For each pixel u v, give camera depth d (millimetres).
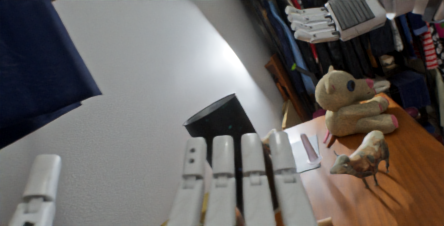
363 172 240
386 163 260
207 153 307
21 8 143
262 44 1674
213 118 285
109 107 348
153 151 393
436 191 194
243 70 1017
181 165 440
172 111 482
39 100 134
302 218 90
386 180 252
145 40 494
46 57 148
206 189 475
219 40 905
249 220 93
